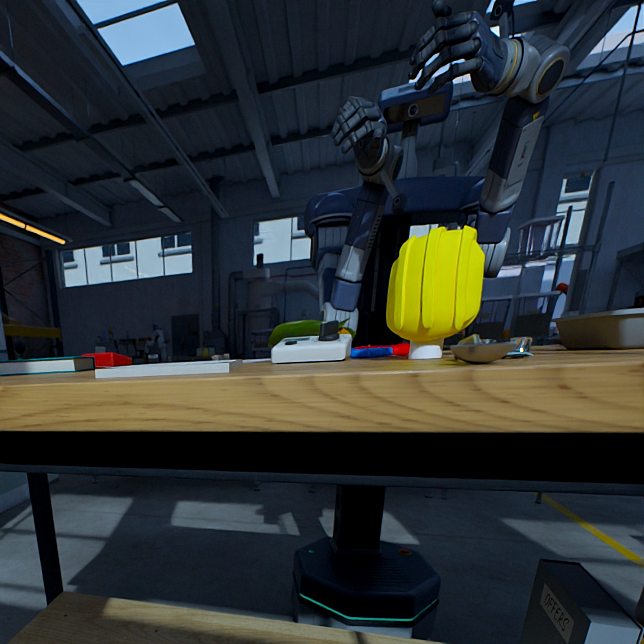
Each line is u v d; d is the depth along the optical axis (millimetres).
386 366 368
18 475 3386
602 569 2002
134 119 5907
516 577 1974
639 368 263
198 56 5088
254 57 4886
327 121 6335
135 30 4804
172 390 359
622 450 331
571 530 2420
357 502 1616
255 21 4356
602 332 467
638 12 3776
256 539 2527
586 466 341
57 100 5417
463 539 2382
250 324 8580
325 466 404
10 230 8985
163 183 8173
